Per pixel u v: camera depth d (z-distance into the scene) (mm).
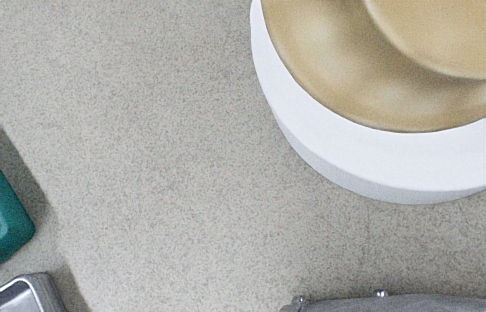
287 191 256
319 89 124
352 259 243
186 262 259
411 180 194
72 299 267
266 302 247
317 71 120
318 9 105
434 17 71
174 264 260
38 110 297
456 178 191
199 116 275
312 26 110
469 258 233
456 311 189
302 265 247
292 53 122
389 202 245
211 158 269
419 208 242
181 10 292
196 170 269
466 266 232
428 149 194
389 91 110
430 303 194
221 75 278
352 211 248
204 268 256
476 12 68
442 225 238
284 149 262
